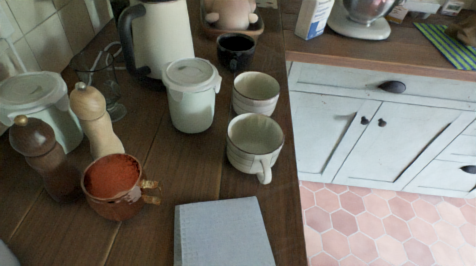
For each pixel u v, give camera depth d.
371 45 0.954
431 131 1.154
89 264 0.390
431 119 1.096
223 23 0.856
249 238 0.426
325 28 1.021
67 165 0.420
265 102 0.569
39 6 0.596
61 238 0.412
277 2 1.166
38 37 0.604
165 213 0.454
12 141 0.345
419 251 1.363
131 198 0.382
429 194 1.612
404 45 0.976
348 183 1.474
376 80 0.990
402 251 1.356
